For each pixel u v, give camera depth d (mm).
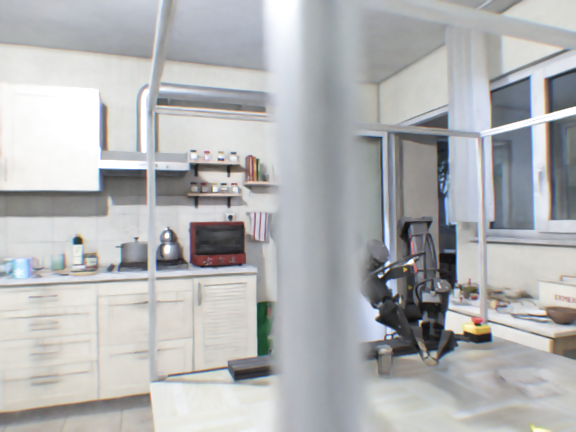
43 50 3134
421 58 3483
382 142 3923
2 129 2754
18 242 3059
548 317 1919
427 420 910
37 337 2604
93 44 3106
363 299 114
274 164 124
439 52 3275
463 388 1079
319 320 109
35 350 2593
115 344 2745
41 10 2588
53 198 3143
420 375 1176
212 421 920
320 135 111
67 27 2825
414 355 1352
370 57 3452
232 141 3618
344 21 113
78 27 2829
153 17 2717
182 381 1157
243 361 1228
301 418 107
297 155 108
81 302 2680
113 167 2856
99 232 3248
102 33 2929
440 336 1049
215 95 3359
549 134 2458
